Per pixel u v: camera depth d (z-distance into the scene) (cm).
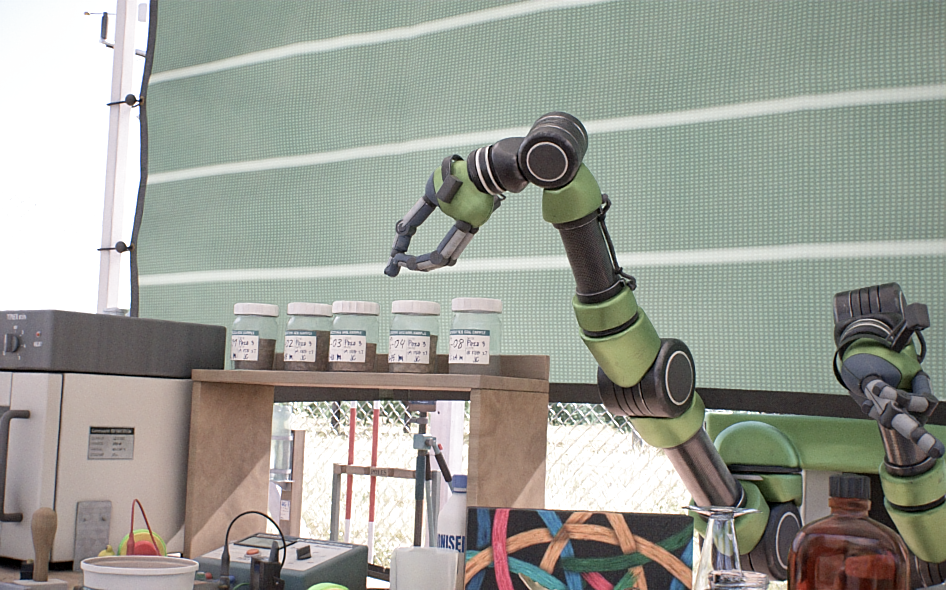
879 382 137.6
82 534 198.7
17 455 197.5
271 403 224.3
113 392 204.1
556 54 205.3
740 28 188.4
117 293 269.5
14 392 199.4
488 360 186.3
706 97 189.9
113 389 204.2
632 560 137.8
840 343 147.8
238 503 217.9
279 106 240.6
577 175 161.0
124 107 272.1
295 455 648.0
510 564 137.1
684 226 190.5
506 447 183.8
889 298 152.2
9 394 200.2
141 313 262.1
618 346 167.7
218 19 256.9
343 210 229.3
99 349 202.3
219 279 246.2
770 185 182.6
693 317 188.6
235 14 253.8
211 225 248.6
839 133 176.9
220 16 256.7
